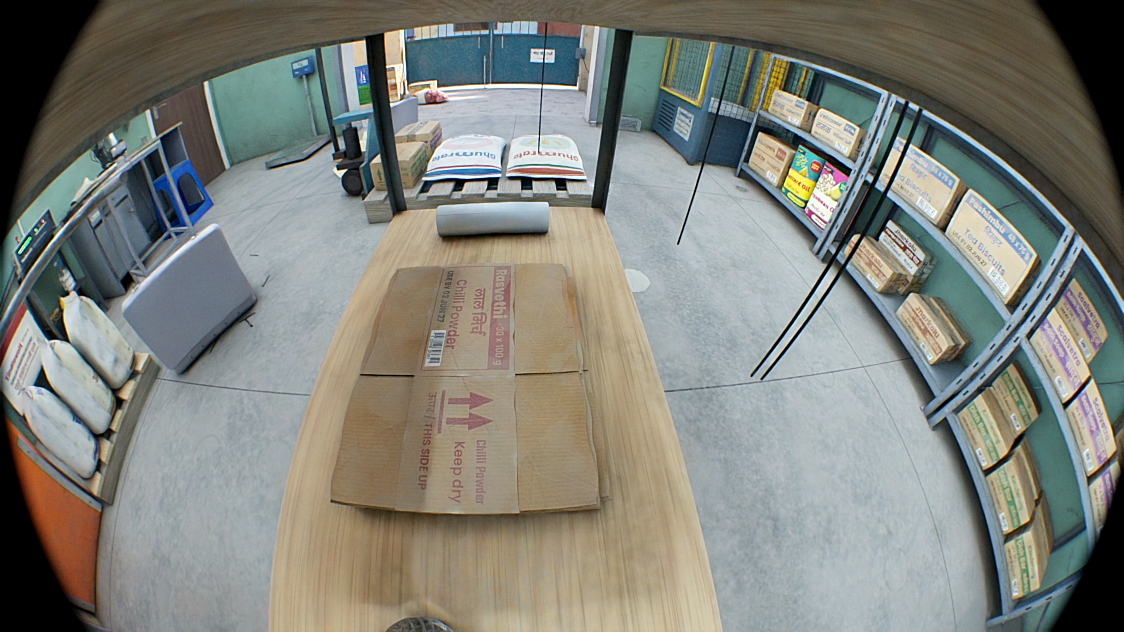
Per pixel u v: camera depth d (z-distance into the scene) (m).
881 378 0.936
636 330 0.695
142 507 0.324
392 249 0.823
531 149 1.412
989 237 0.519
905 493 0.617
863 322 1.155
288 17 0.129
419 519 0.404
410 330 0.581
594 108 2.517
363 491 0.377
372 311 0.666
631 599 0.354
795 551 0.557
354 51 3.169
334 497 0.361
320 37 0.323
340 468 0.391
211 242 0.635
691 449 0.744
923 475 0.647
